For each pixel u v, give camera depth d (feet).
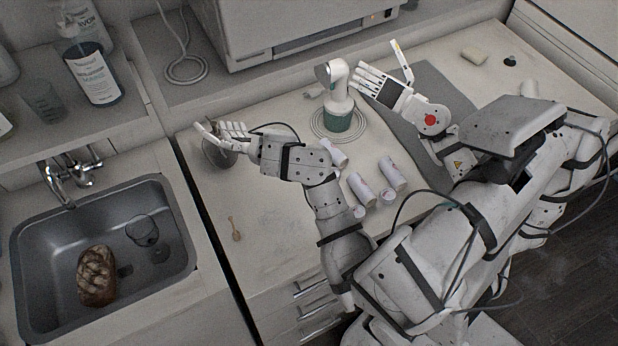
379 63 4.961
